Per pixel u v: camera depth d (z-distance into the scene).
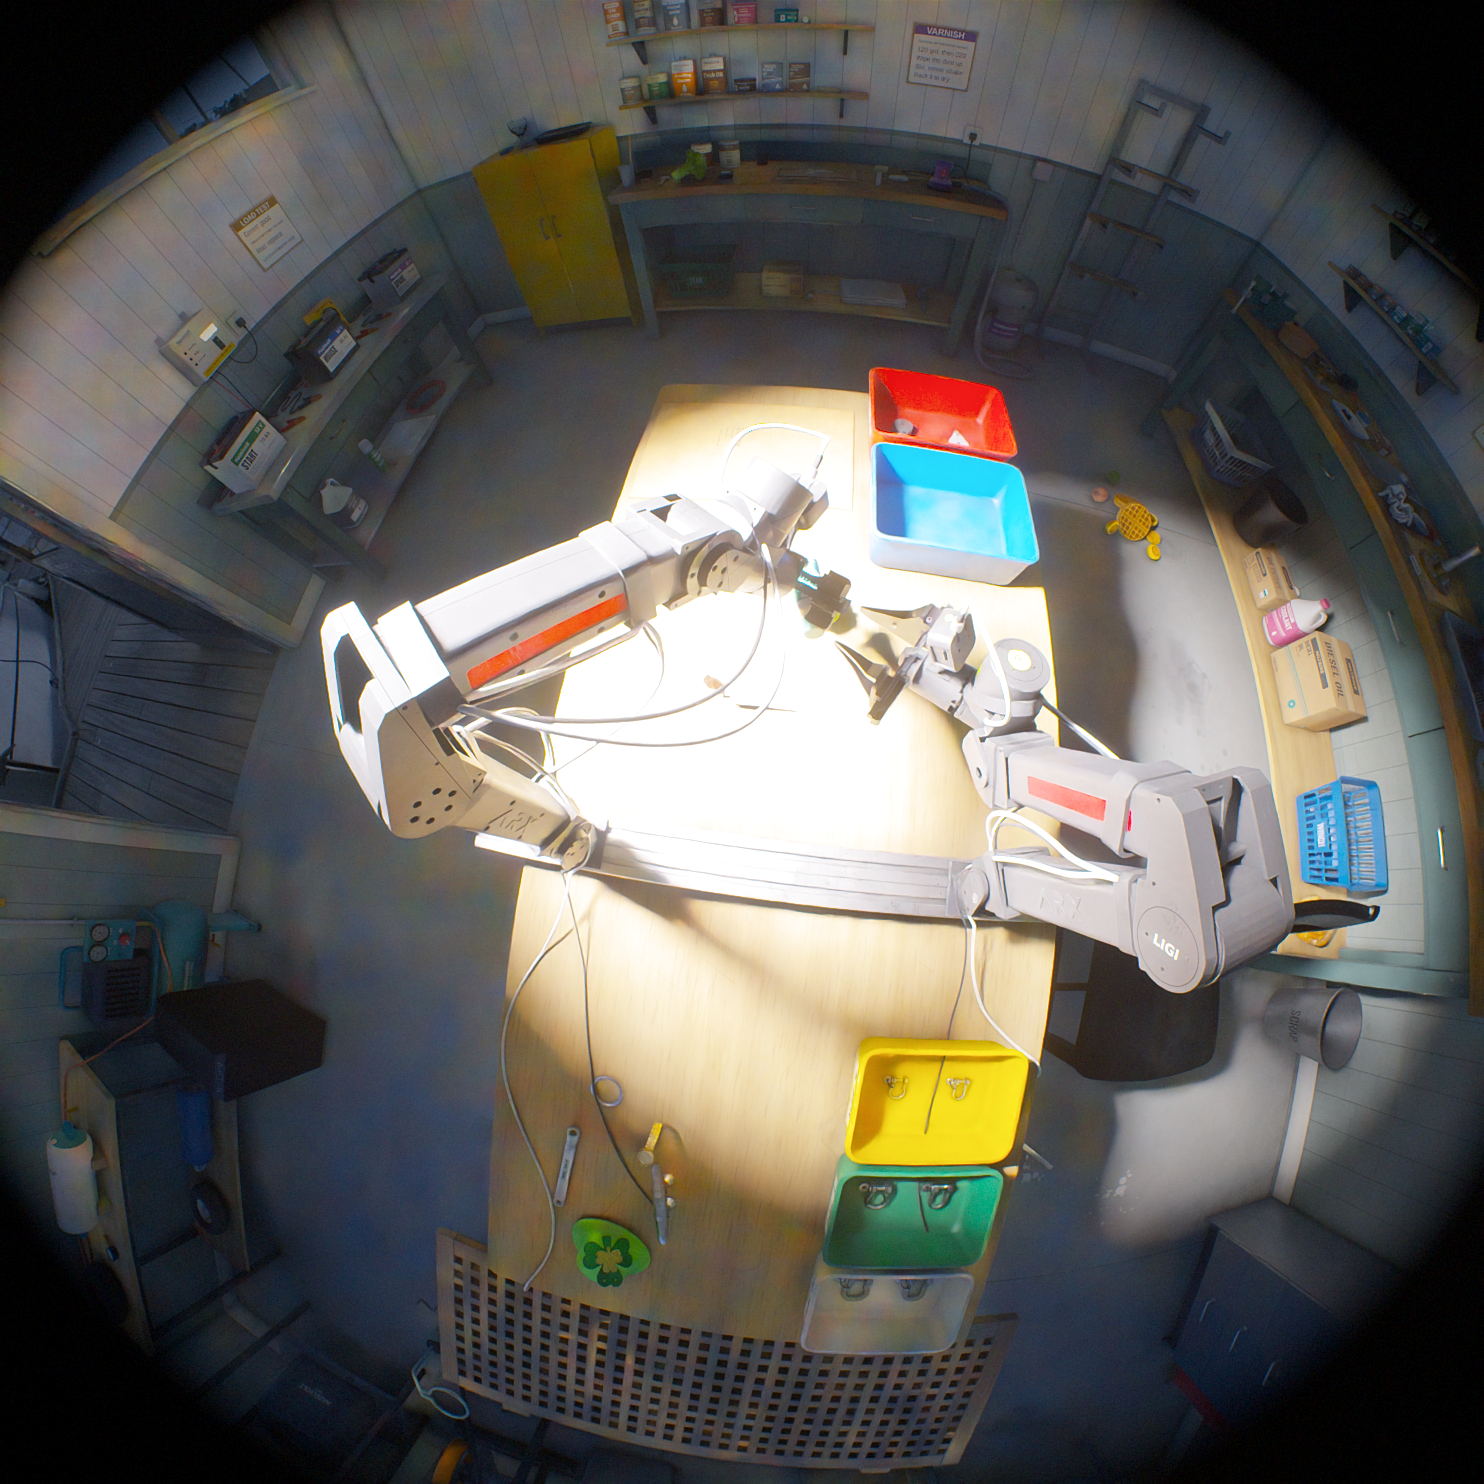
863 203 1.478
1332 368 0.891
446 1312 0.516
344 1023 1.345
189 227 0.645
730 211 1.495
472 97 1.070
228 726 1.739
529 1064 0.557
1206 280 1.393
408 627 0.194
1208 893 0.174
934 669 0.455
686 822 0.640
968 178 1.383
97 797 1.716
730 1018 0.567
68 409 0.571
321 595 1.894
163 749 1.803
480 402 2.196
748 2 0.758
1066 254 1.611
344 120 0.897
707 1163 0.510
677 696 0.690
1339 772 1.171
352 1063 1.301
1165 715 1.484
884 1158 0.447
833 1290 0.436
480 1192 1.165
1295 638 1.218
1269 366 1.013
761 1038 0.557
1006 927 0.574
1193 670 1.524
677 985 0.582
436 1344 0.743
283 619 1.710
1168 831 0.194
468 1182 1.175
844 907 0.560
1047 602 1.636
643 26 0.811
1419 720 0.652
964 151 1.268
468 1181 1.177
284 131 0.713
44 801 1.950
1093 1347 0.809
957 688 0.450
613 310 2.158
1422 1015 0.630
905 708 0.665
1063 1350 0.827
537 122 1.258
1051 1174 1.084
